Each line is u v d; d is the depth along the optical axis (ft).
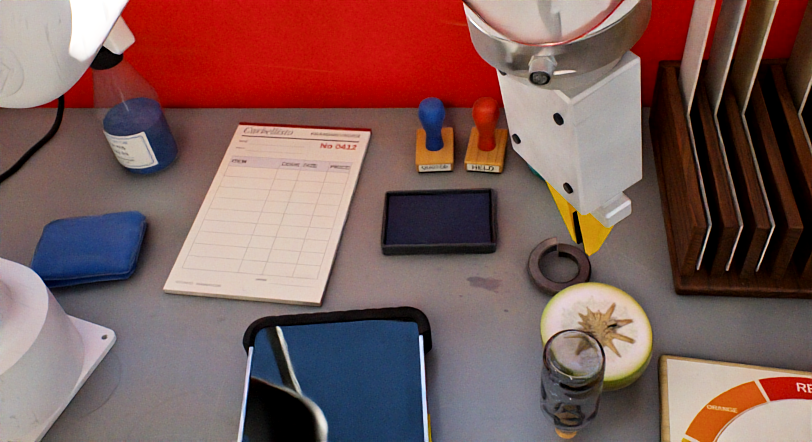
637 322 1.897
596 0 0.973
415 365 1.908
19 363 1.866
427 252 2.264
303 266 2.260
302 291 2.200
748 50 2.185
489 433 1.891
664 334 2.031
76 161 2.685
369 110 2.730
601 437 1.861
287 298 2.189
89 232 2.356
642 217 2.298
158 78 2.774
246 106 2.829
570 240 2.264
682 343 2.010
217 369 2.080
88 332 2.178
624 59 1.137
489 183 2.444
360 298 2.192
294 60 2.653
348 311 2.013
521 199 2.388
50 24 1.113
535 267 2.152
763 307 2.061
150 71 2.754
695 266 2.118
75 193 2.580
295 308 2.190
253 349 1.975
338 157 2.554
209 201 2.471
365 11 2.482
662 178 2.342
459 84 2.658
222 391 2.034
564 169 1.277
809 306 2.052
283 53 2.636
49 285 2.300
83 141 2.753
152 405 2.026
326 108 2.758
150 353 2.134
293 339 1.983
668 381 1.891
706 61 2.361
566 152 1.228
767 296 2.068
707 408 1.838
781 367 1.943
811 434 1.771
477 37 1.099
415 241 2.271
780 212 1.985
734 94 2.257
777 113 2.243
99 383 2.085
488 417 1.919
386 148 2.593
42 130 2.812
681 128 2.181
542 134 1.276
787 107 2.198
